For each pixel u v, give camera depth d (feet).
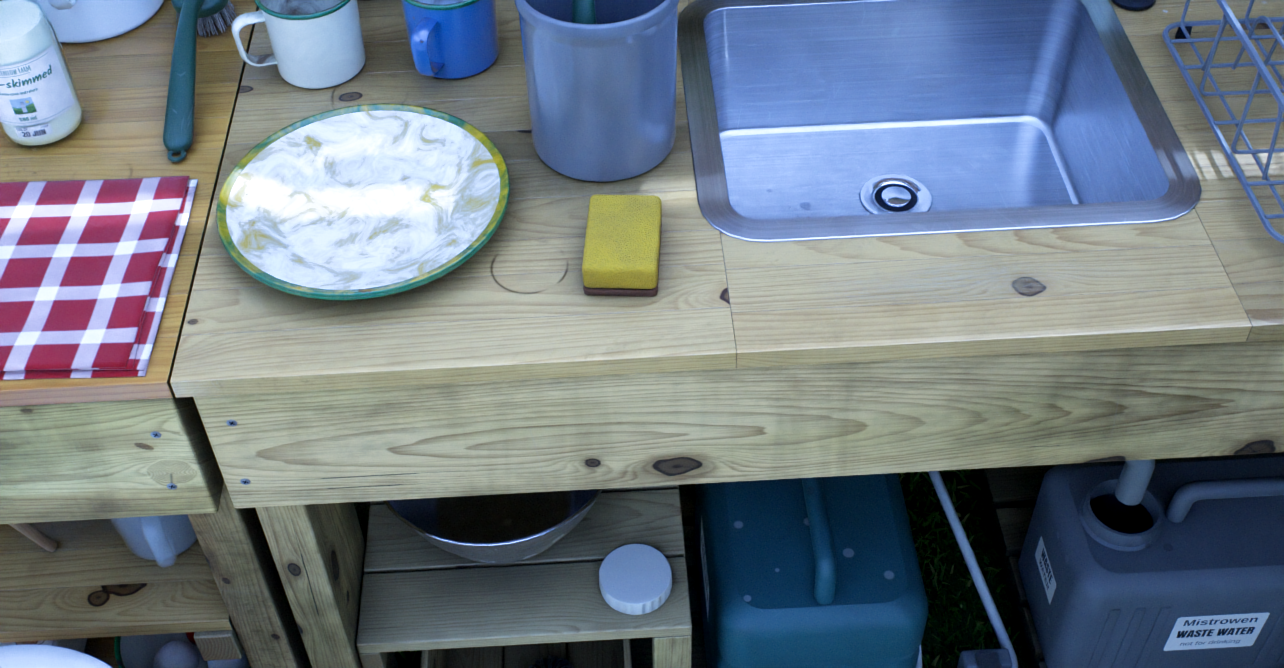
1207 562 5.410
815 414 3.686
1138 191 4.085
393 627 4.782
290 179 3.937
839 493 5.331
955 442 3.799
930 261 3.689
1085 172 4.488
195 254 3.772
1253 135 4.017
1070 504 5.623
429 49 4.213
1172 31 4.376
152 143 4.106
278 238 3.772
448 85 4.268
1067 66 4.629
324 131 4.036
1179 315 3.534
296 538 4.211
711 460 3.802
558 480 3.832
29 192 3.938
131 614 4.514
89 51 4.434
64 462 3.657
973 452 3.834
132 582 4.598
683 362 3.497
